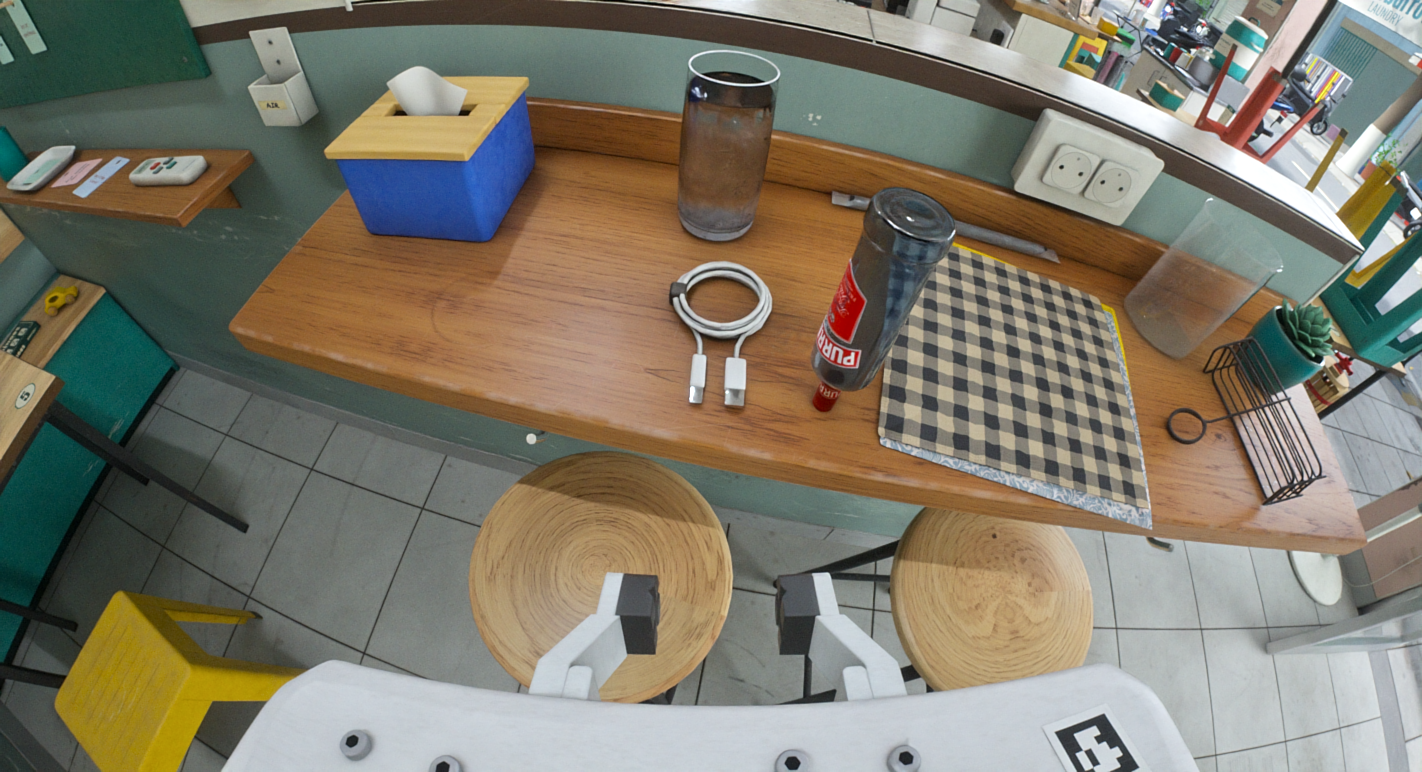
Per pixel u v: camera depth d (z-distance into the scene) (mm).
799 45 373
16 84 415
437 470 1281
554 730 84
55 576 856
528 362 326
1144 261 432
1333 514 299
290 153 538
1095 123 358
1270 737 904
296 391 1227
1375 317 989
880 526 1152
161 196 470
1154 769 64
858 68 379
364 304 342
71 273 994
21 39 349
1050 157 370
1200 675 1048
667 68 409
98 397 1018
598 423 307
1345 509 303
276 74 436
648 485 597
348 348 317
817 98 408
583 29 388
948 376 347
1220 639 1110
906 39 368
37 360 809
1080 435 326
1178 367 386
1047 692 85
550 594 511
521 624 488
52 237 840
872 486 309
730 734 84
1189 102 2157
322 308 336
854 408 328
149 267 851
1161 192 385
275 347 322
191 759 726
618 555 545
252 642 932
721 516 1251
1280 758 858
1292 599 1175
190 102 475
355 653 976
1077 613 530
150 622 574
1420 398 2003
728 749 81
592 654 114
